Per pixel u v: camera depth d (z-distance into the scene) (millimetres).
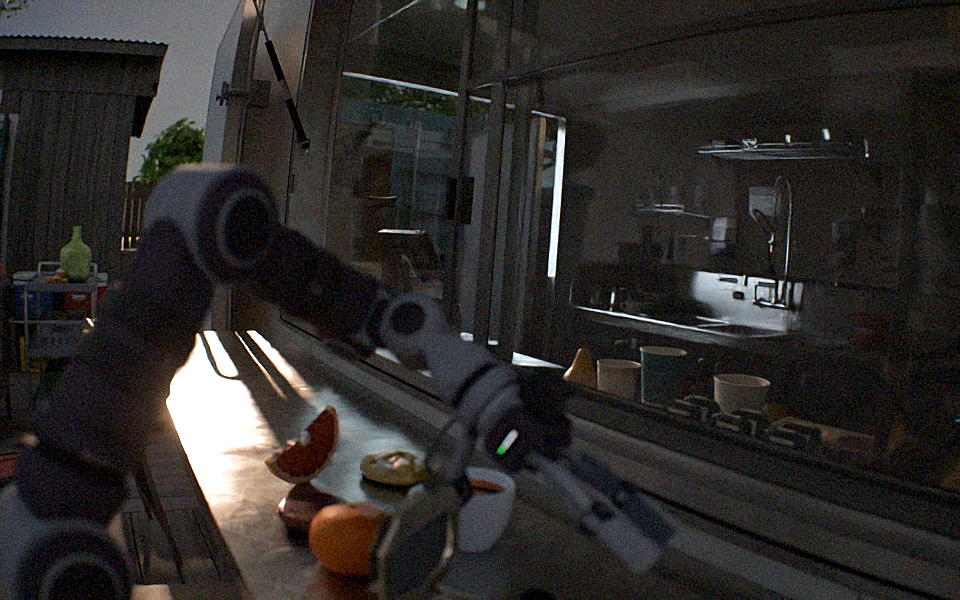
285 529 471
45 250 4155
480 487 508
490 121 822
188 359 265
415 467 613
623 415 617
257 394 879
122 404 230
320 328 381
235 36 1590
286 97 1326
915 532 353
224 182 264
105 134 4361
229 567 430
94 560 200
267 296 331
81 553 196
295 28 1619
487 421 356
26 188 3979
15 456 1356
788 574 445
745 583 468
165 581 1726
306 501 497
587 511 312
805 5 439
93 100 4242
